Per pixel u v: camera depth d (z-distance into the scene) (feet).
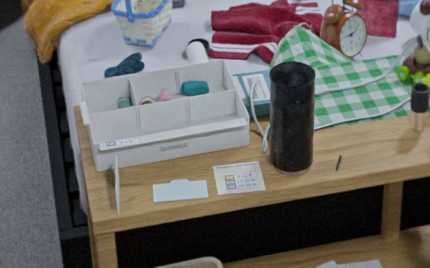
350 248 9.426
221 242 9.417
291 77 7.443
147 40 9.968
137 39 10.002
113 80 8.163
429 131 7.843
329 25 9.547
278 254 9.393
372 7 9.945
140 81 8.225
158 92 8.313
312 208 9.462
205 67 8.306
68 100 9.578
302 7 10.533
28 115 12.819
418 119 7.780
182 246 9.340
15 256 10.745
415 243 9.452
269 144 7.776
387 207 9.310
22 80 13.471
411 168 7.526
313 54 8.972
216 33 10.131
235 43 10.034
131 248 9.224
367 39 10.045
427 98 7.694
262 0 10.744
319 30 9.929
